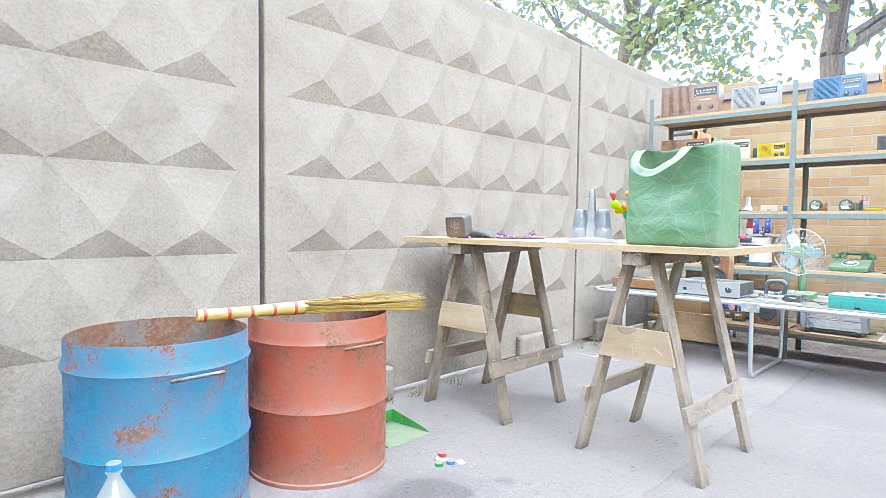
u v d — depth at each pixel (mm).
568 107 3722
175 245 1973
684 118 4029
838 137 4641
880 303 2786
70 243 1751
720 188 1760
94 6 1759
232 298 2137
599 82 3960
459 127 2998
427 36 2763
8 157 1642
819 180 4738
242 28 2125
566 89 3667
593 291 4070
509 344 3394
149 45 1898
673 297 2349
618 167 4227
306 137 2327
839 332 3583
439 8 2849
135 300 1889
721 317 2206
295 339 1773
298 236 2330
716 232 1769
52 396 1746
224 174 2098
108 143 1806
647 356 1932
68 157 1748
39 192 1697
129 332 1775
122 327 1759
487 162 3162
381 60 2597
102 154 1807
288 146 2290
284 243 2299
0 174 1624
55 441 1757
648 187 1958
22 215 1661
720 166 1757
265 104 2215
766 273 3703
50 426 1746
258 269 2214
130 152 1860
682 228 1846
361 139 2531
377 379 1921
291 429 1789
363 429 1869
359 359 1844
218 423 1525
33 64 1671
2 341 1630
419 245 2828
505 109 3228
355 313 2207
